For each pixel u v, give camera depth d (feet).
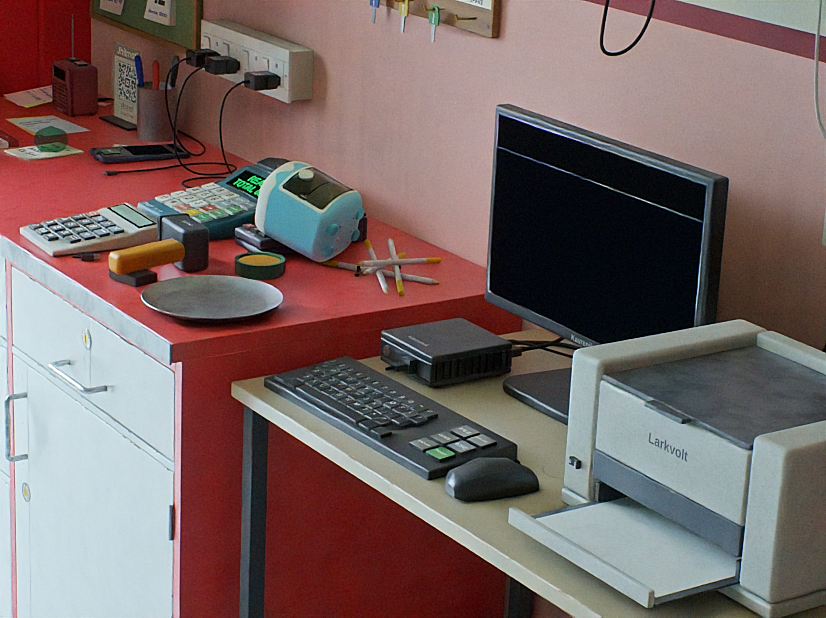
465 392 8.542
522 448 7.964
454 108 9.777
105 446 9.314
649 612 6.634
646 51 8.540
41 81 13.038
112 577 9.450
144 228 9.769
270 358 8.782
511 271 8.732
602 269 8.204
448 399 8.453
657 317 7.956
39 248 9.703
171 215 9.611
